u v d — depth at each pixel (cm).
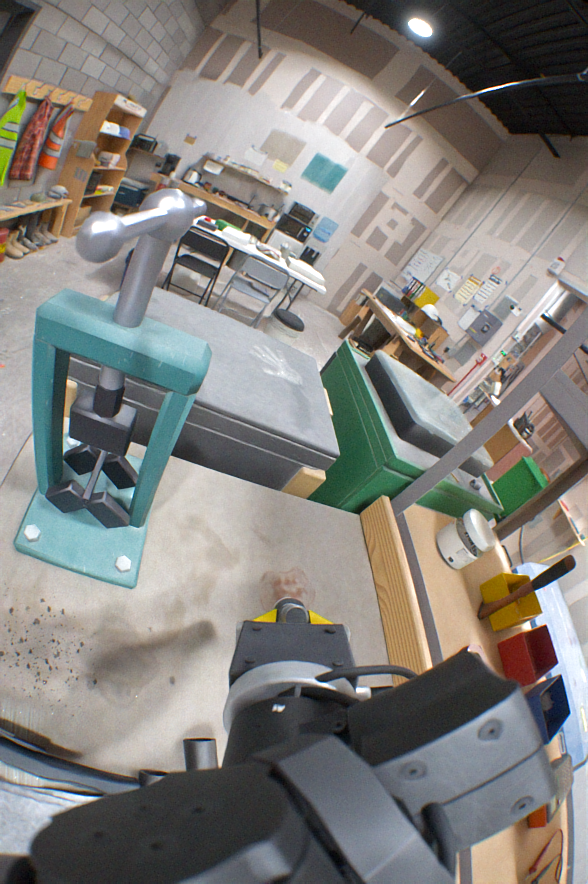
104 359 18.9
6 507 26.9
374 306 369.2
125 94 172.4
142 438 54.0
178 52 167.4
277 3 123.4
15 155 112.7
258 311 348.0
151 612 30.4
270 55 201.9
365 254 450.2
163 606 31.7
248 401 55.8
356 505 65.1
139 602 30.4
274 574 42.8
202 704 26.0
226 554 40.9
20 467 30.8
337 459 72.4
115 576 29.2
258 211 367.4
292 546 47.8
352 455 67.8
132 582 30.0
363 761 5.1
